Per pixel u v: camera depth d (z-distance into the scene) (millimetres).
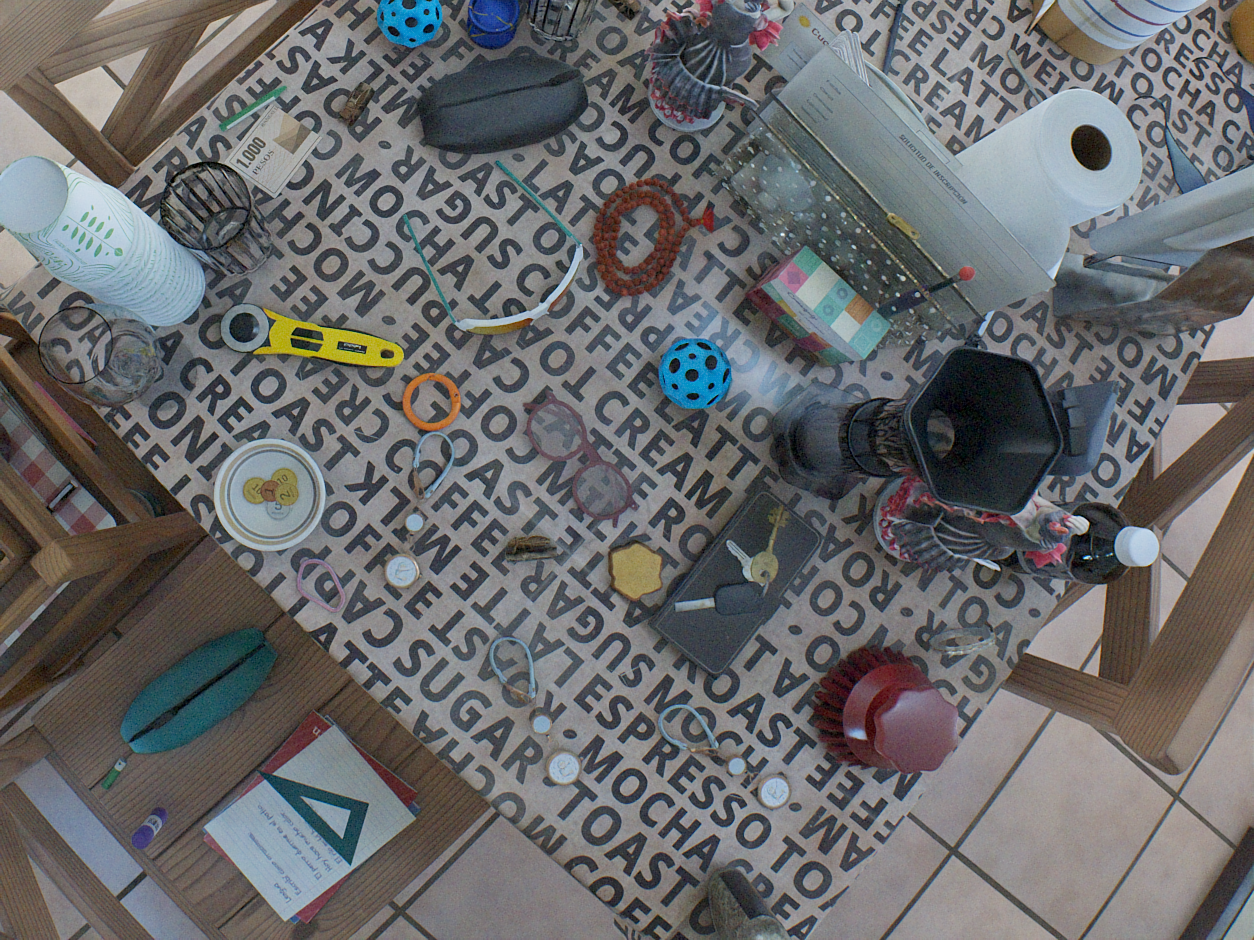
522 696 774
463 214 927
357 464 843
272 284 899
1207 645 668
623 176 943
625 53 989
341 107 962
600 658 786
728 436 856
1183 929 1258
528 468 844
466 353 880
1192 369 876
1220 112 982
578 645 790
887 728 679
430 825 996
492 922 1305
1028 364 592
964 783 1377
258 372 870
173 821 988
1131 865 1311
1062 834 1337
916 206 815
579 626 796
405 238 917
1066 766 1380
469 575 810
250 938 941
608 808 739
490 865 1339
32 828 875
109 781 993
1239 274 734
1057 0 972
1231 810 1333
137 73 1073
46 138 1755
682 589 794
